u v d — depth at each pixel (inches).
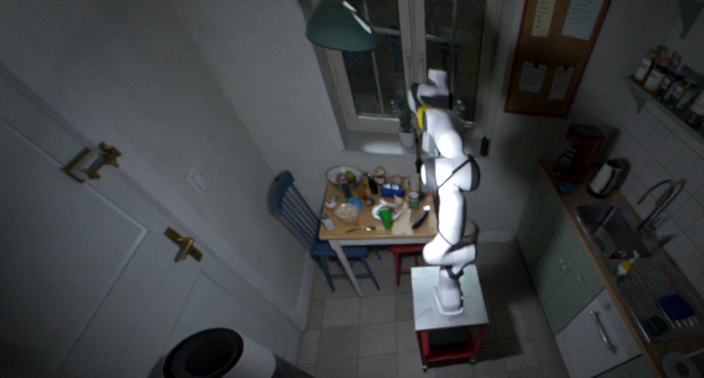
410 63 60.58
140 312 32.70
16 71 23.67
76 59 28.82
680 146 58.05
